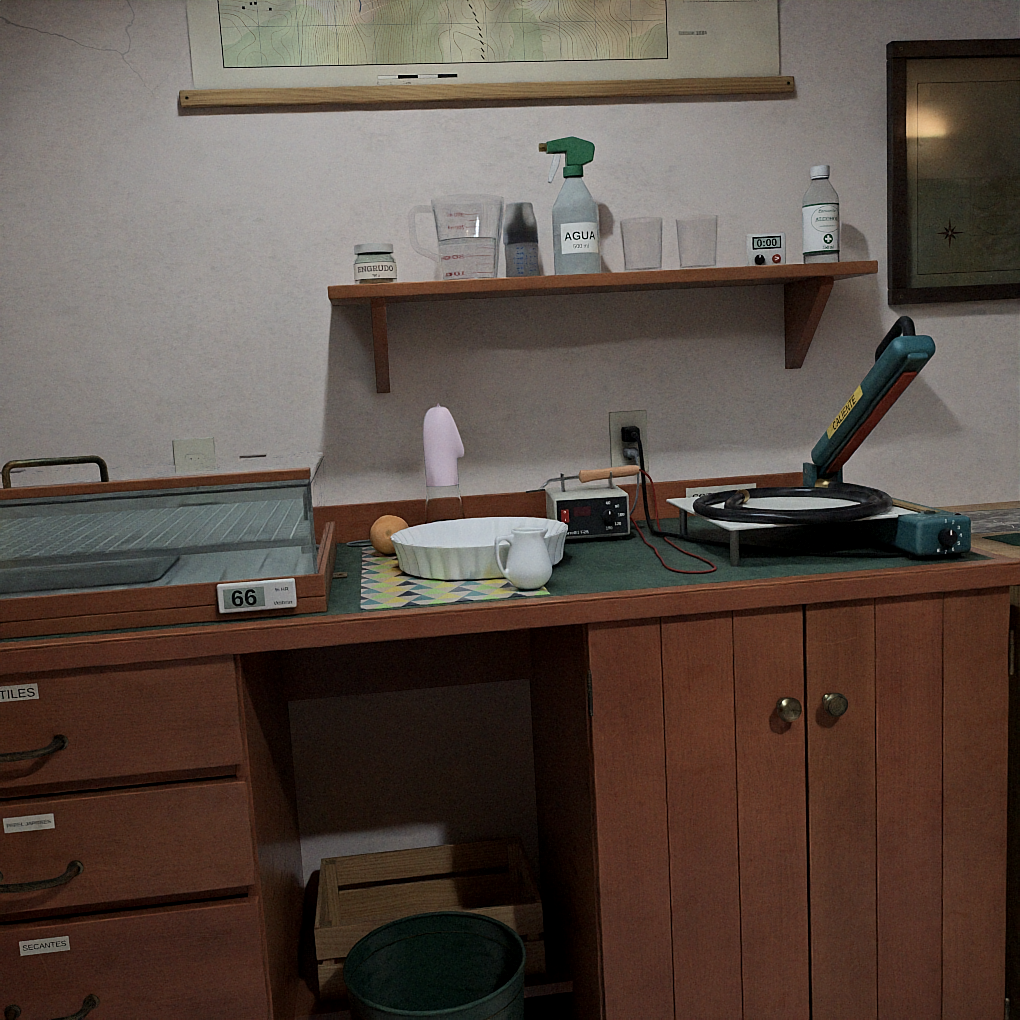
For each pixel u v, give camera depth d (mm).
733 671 1487
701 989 1543
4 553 1434
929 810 1553
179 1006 1441
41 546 1494
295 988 1782
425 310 1950
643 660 1463
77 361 1881
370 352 1947
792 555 1627
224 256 1890
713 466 2063
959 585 1490
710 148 1979
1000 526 1874
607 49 1924
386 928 1722
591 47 1920
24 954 1402
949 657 1524
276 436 1944
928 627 1513
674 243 1994
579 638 1494
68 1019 1381
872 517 1561
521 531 1505
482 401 1986
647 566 1606
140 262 1873
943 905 1578
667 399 2033
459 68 1895
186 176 1864
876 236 2045
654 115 1957
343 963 1777
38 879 1392
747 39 1956
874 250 2048
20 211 1835
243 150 1870
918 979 1589
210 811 1410
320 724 2028
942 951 1589
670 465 2051
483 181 1932
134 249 1868
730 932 1537
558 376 1999
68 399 1887
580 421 2016
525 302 1972
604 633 1450
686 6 1933
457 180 1926
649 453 2043
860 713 1517
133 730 1382
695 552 1694
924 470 2123
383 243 1790
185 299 1891
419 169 1915
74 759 1377
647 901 1512
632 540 1832
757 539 1776
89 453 1905
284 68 1856
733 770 1503
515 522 1797
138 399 1903
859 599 1494
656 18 1929
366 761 2050
